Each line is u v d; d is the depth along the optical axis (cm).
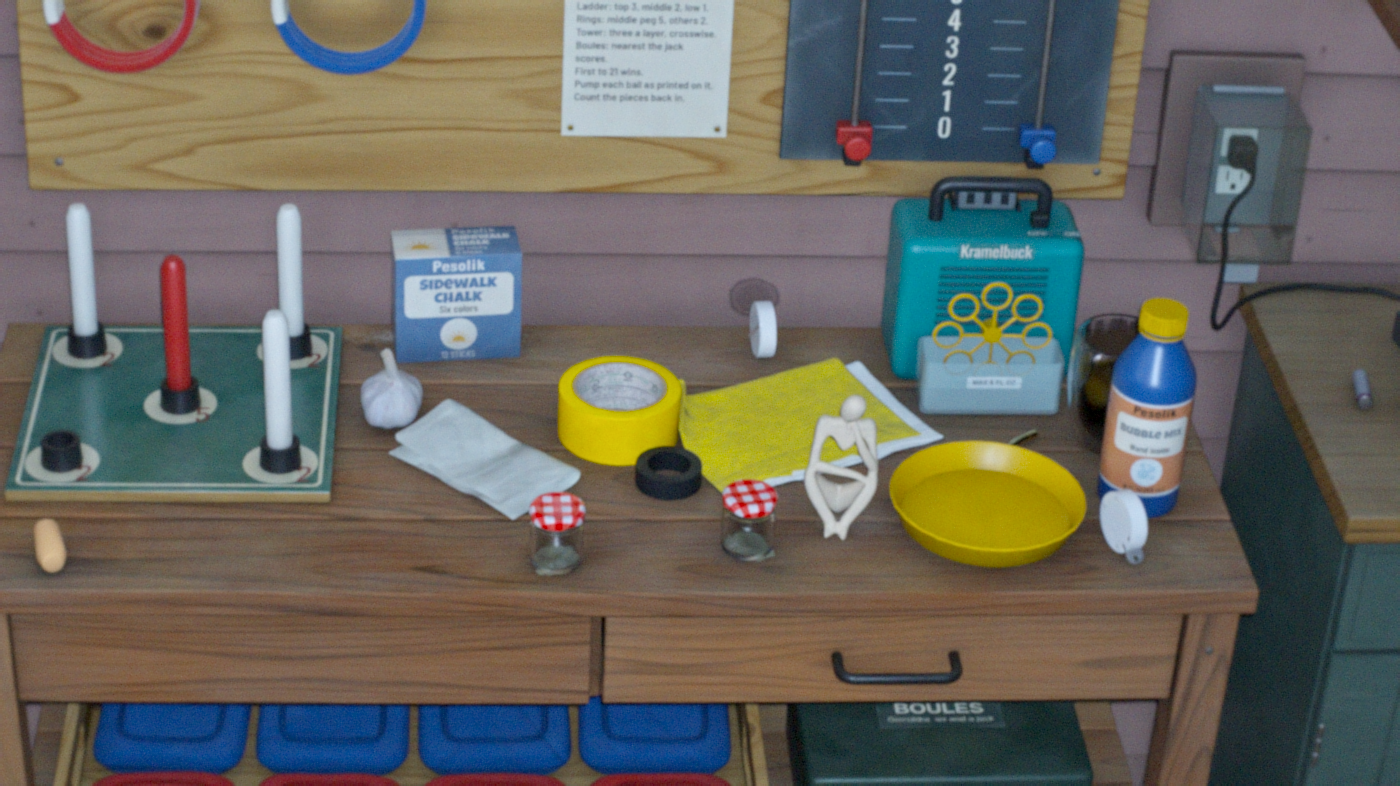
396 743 268.8
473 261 255.5
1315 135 265.8
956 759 261.7
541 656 235.9
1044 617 236.8
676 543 237.0
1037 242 254.0
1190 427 256.3
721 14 251.2
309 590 228.9
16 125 256.8
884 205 267.4
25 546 232.2
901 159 259.3
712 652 236.5
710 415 252.9
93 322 255.1
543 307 270.8
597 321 271.7
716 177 259.8
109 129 253.3
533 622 234.0
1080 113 257.9
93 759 268.5
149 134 253.9
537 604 230.6
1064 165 261.3
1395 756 253.6
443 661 235.6
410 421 249.2
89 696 235.4
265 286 268.0
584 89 254.2
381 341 263.1
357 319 270.0
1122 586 234.3
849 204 267.1
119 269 266.3
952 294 255.5
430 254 255.0
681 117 256.3
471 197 264.3
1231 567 237.3
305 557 232.8
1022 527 240.7
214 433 246.1
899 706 268.2
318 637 233.5
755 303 261.9
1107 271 273.2
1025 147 257.2
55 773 256.0
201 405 249.9
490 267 256.1
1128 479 240.9
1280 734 262.2
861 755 261.7
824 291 272.0
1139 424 237.9
